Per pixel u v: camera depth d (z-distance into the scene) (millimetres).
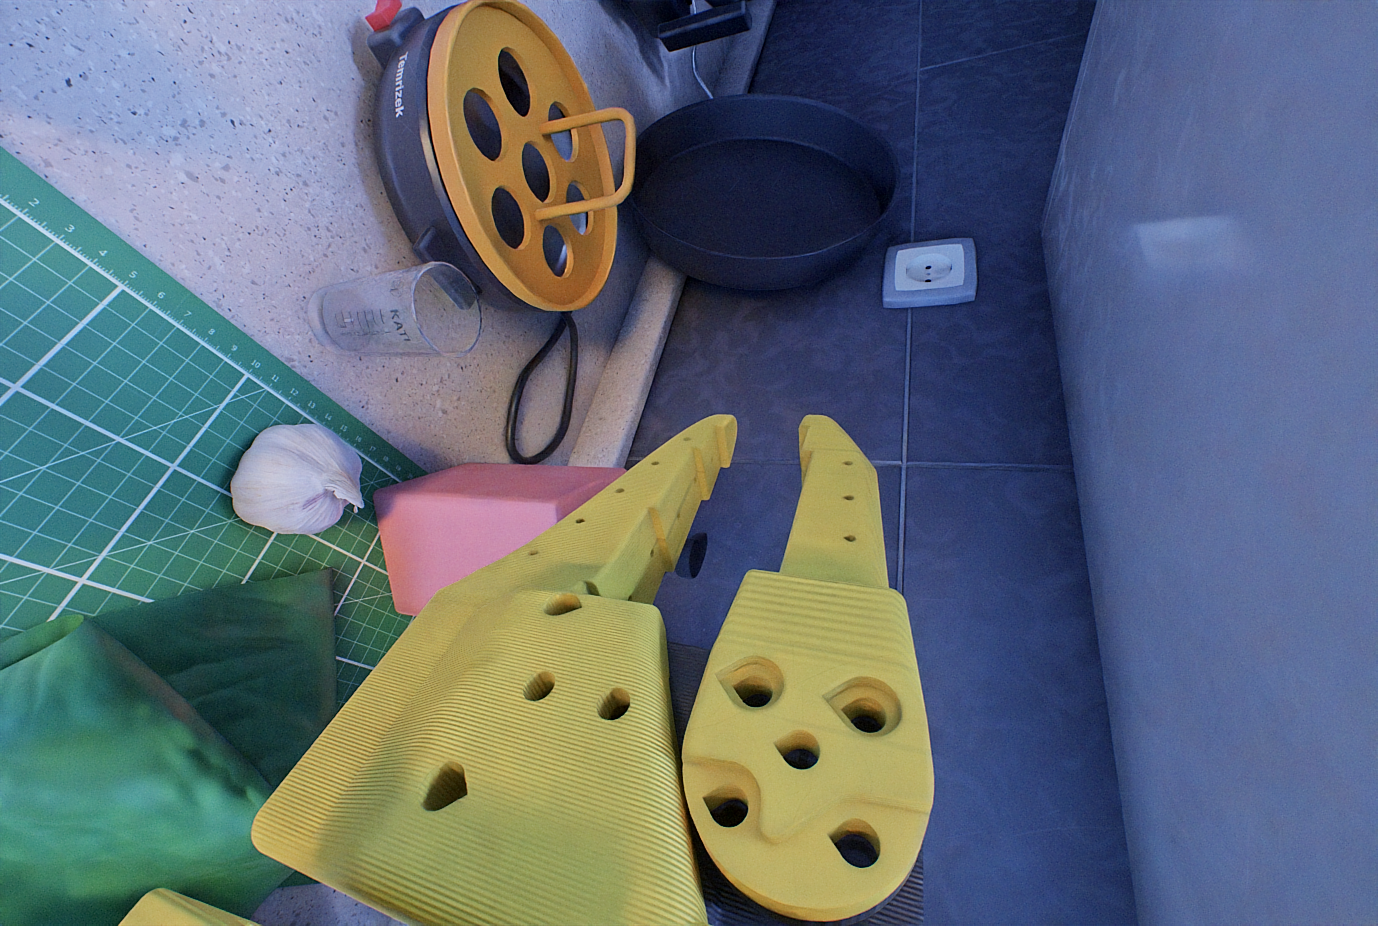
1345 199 147
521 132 319
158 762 188
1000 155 561
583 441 494
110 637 181
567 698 50
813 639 52
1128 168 296
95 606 201
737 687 51
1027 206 511
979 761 299
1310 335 158
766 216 571
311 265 272
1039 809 281
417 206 285
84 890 198
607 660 53
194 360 226
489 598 73
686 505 107
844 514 85
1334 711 144
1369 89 141
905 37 750
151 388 214
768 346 515
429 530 292
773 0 917
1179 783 219
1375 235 137
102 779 176
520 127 318
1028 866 271
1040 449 383
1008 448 390
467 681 54
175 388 221
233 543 242
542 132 335
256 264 249
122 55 204
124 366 206
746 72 797
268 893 258
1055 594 332
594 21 501
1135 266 282
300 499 232
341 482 239
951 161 579
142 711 184
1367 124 141
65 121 191
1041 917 260
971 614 340
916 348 462
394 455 318
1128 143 297
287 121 259
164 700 191
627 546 87
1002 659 322
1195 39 230
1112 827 269
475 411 380
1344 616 142
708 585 403
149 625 213
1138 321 275
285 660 257
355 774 57
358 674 301
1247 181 190
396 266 317
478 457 384
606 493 99
